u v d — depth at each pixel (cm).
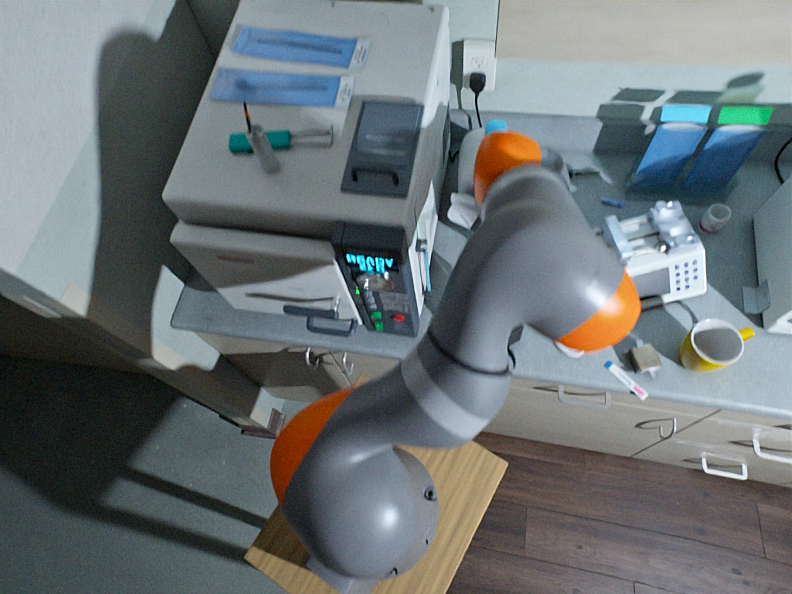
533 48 76.6
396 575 104.9
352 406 72.2
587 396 129.5
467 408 65.5
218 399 159.2
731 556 178.1
